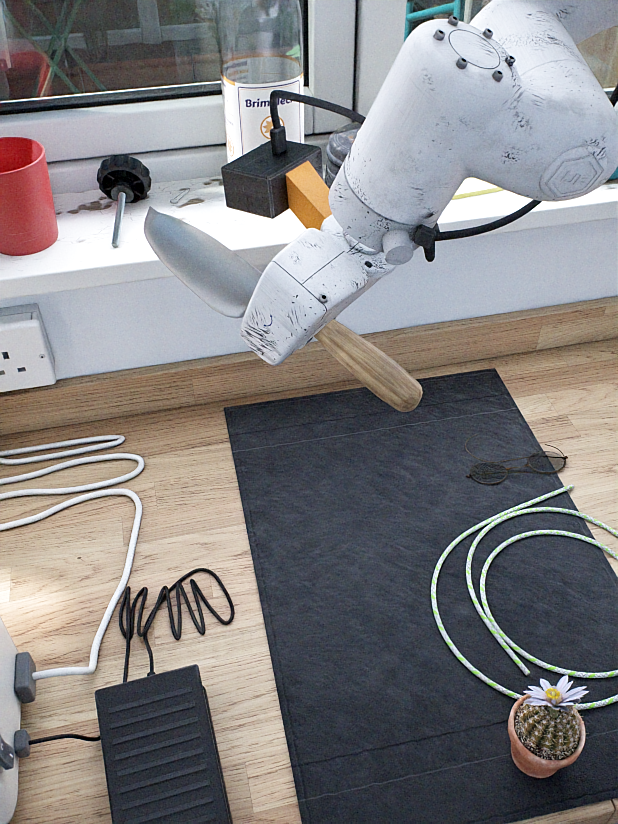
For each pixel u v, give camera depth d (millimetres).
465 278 972
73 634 751
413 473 897
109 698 636
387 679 714
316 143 957
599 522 840
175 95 916
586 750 666
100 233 859
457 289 981
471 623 755
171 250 696
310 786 645
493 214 885
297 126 835
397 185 487
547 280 1005
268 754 667
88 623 760
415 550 818
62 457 921
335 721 685
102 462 914
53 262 818
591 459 914
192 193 924
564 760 608
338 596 778
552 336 1047
